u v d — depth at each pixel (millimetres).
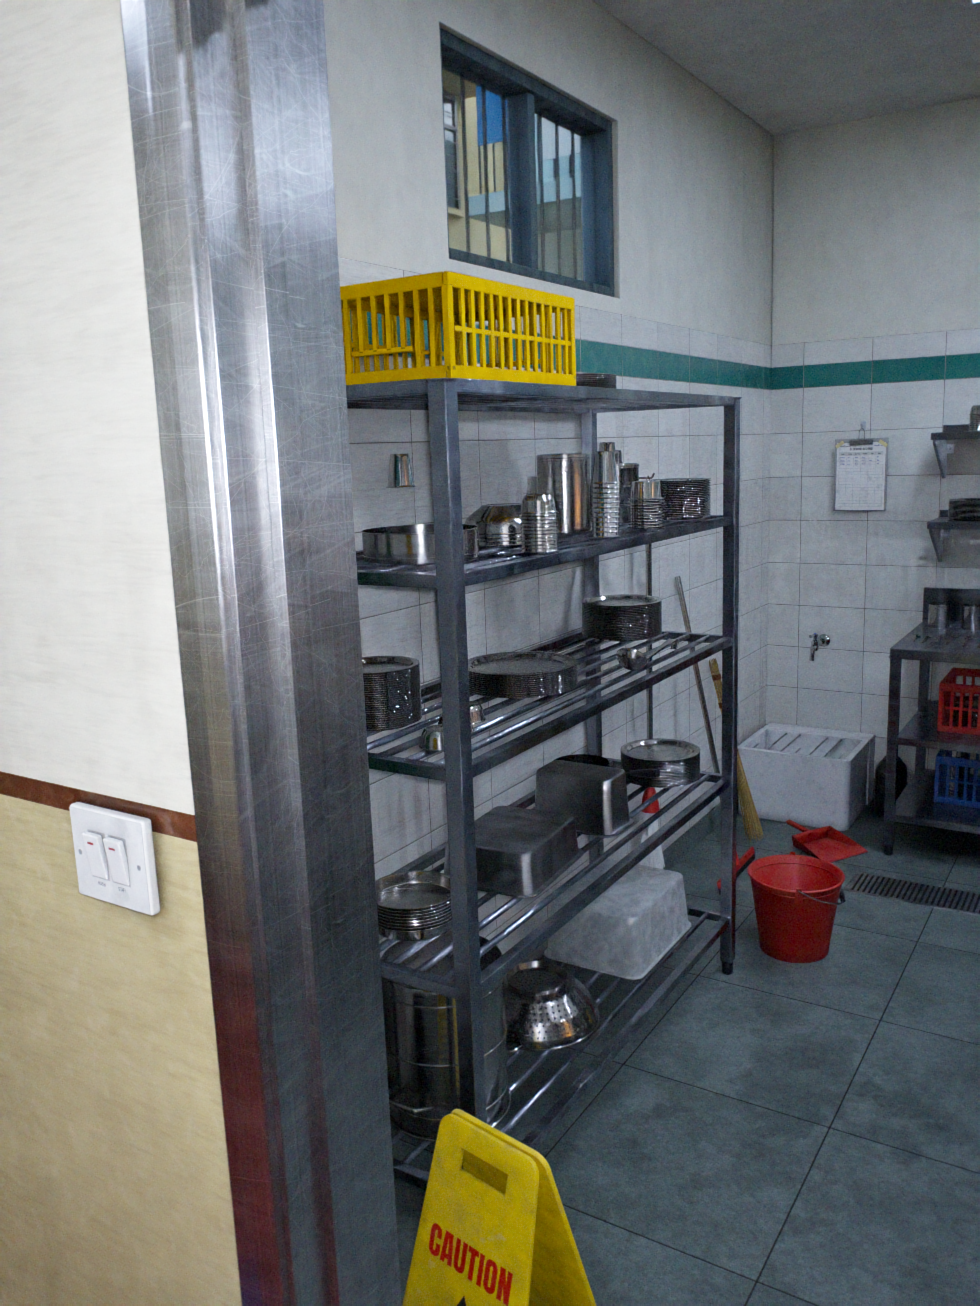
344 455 915
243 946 872
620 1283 2110
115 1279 1107
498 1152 1621
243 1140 915
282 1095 906
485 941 2403
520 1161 1592
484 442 2800
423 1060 2234
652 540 2559
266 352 814
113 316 842
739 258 4357
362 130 2302
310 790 891
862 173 4440
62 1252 1157
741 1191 2358
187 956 939
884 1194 2330
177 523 819
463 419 2708
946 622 4415
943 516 4496
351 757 953
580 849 2658
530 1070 2513
